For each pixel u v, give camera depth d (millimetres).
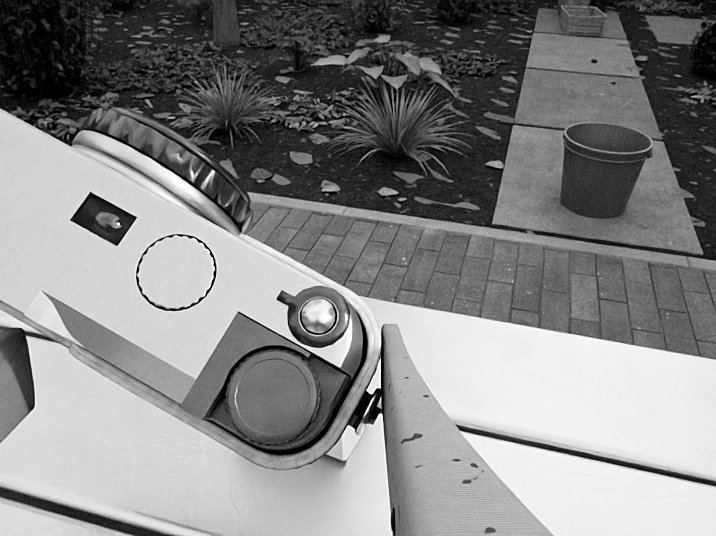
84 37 2904
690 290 1599
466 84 3115
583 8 4291
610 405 253
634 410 251
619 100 2923
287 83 3070
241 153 2302
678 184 2142
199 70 3151
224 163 2230
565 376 267
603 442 236
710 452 233
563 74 3283
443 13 4639
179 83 2973
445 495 67
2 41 2577
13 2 2504
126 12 4444
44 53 2683
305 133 2492
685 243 1795
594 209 1899
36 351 274
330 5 4829
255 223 1858
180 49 3510
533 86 3087
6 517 204
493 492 68
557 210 1955
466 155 2331
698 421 246
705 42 3244
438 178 2158
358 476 221
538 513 209
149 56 3385
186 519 205
